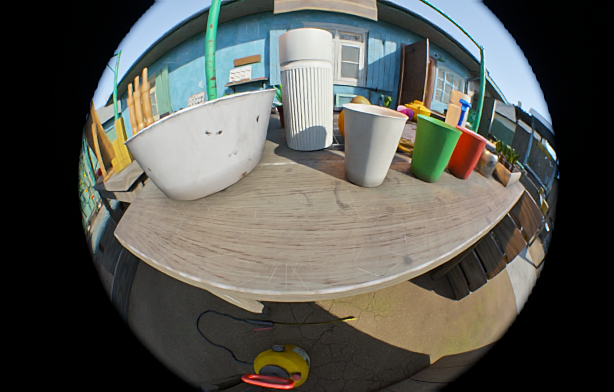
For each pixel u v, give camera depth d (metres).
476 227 0.097
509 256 0.177
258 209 0.128
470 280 0.386
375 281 0.078
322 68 0.165
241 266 0.083
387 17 1.347
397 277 0.079
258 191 0.149
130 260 0.329
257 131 0.151
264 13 1.335
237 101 0.102
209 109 0.085
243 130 0.127
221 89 2.056
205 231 0.101
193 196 0.123
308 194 0.147
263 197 0.141
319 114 0.199
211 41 0.321
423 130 0.144
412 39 1.685
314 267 0.087
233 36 1.499
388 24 1.551
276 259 0.091
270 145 0.249
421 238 0.101
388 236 0.106
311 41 0.136
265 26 1.517
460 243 0.088
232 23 1.313
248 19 1.347
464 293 0.388
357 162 0.143
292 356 0.233
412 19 1.107
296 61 0.153
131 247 0.054
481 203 0.127
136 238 0.066
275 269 0.084
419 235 0.104
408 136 0.323
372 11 0.310
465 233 0.095
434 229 0.106
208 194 0.133
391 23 1.526
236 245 0.096
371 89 2.381
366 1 0.280
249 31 1.515
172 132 0.071
